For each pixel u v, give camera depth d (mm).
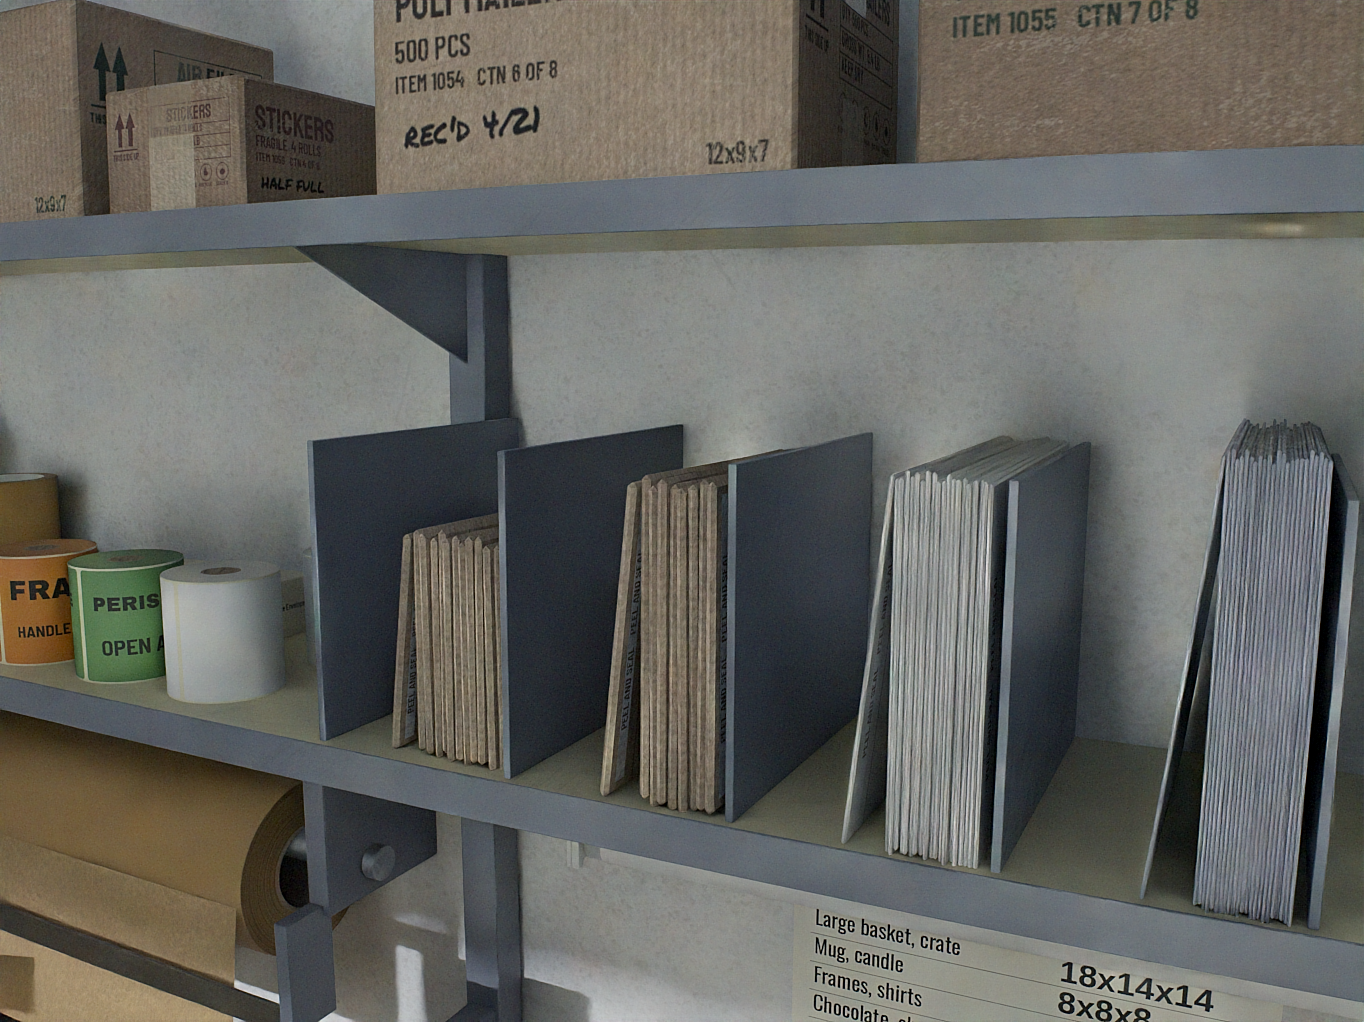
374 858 1094
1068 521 838
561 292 1109
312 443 896
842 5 773
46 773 1218
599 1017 1195
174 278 1325
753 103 717
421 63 807
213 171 914
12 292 1452
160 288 1337
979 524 689
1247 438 742
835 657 939
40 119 989
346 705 948
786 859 752
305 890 1178
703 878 908
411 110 815
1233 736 638
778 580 821
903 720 722
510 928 1202
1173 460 896
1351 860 716
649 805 809
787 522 829
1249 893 646
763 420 1038
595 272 1091
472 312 1101
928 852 727
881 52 859
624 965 1174
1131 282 893
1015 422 944
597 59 754
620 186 744
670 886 1139
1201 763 885
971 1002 1019
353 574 945
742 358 1039
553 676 896
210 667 1015
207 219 899
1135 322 896
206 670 1015
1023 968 995
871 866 727
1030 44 638
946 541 695
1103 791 832
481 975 1197
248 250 1033
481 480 1089
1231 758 640
